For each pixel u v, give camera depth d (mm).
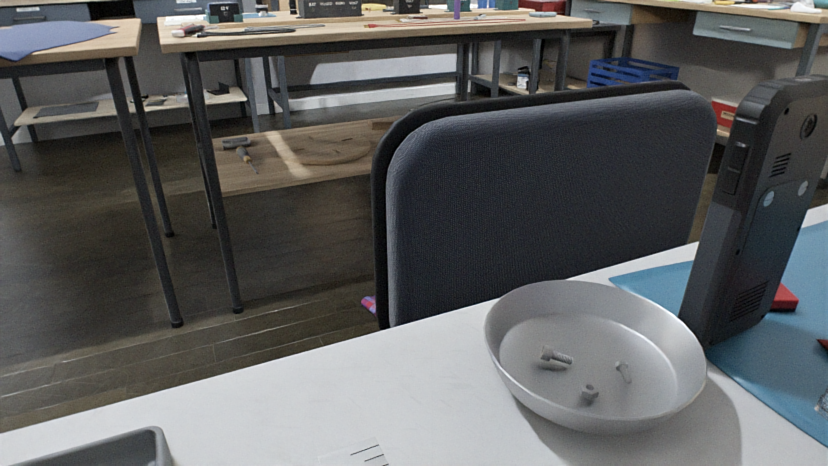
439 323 280
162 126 3272
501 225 424
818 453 202
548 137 405
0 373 1293
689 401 194
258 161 1624
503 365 235
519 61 4177
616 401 218
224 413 223
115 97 1162
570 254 474
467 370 247
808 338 263
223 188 1432
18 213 2139
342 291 1628
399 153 375
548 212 439
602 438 211
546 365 238
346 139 1777
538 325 262
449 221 400
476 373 246
